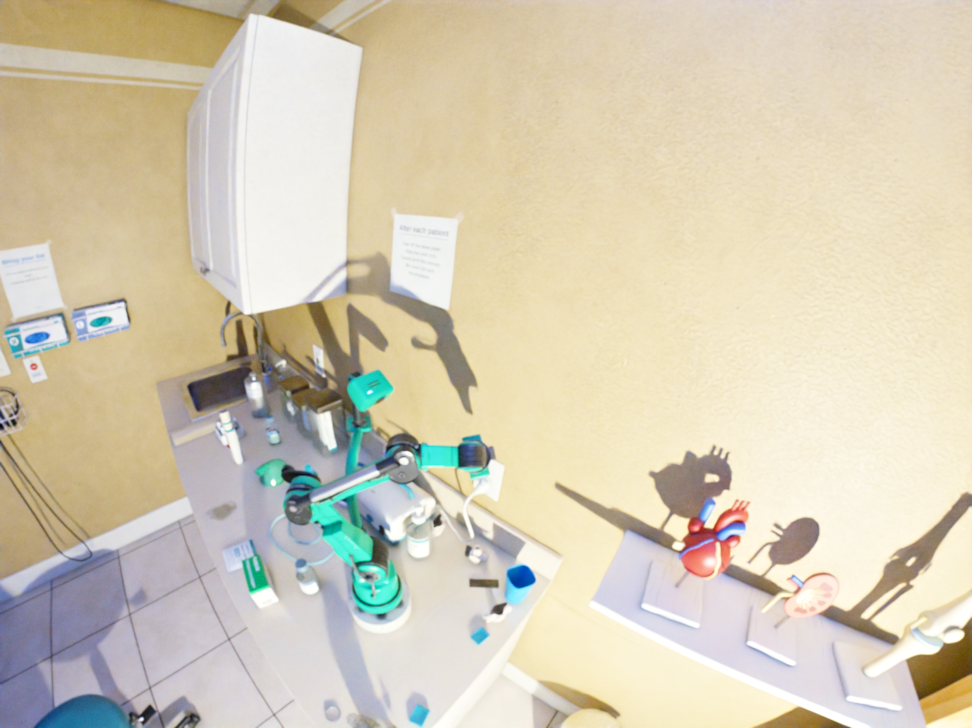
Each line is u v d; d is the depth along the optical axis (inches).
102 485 42.95
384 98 27.21
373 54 26.33
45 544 32.69
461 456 18.91
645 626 16.93
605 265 20.59
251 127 22.74
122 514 47.10
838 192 11.25
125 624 34.22
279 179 27.24
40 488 32.12
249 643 41.33
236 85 20.87
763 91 11.72
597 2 14.49
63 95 21.52
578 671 34.48
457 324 29.62
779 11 9.32
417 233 29.44
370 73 27.32
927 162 7.83
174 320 50.51
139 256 41.24
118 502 46.19
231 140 23.92
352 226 35.21
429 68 23.29
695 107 14.21
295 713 33.47
